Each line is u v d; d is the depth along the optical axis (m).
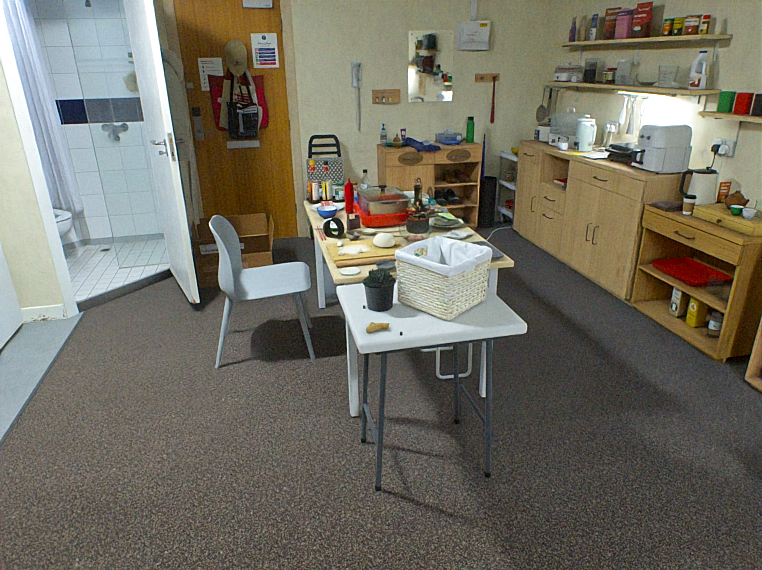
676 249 3.530
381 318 1.964
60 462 2.359
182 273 3.843
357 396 2.570
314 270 4.443
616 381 2.858
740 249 2.726
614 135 4.282
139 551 1.922
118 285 4.037
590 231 3.966
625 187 3.537
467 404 2.695
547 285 4.062
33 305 3.629
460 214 5.544
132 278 4.163
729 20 3.166
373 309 2.017
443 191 5.413
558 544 1.915
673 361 3.032
